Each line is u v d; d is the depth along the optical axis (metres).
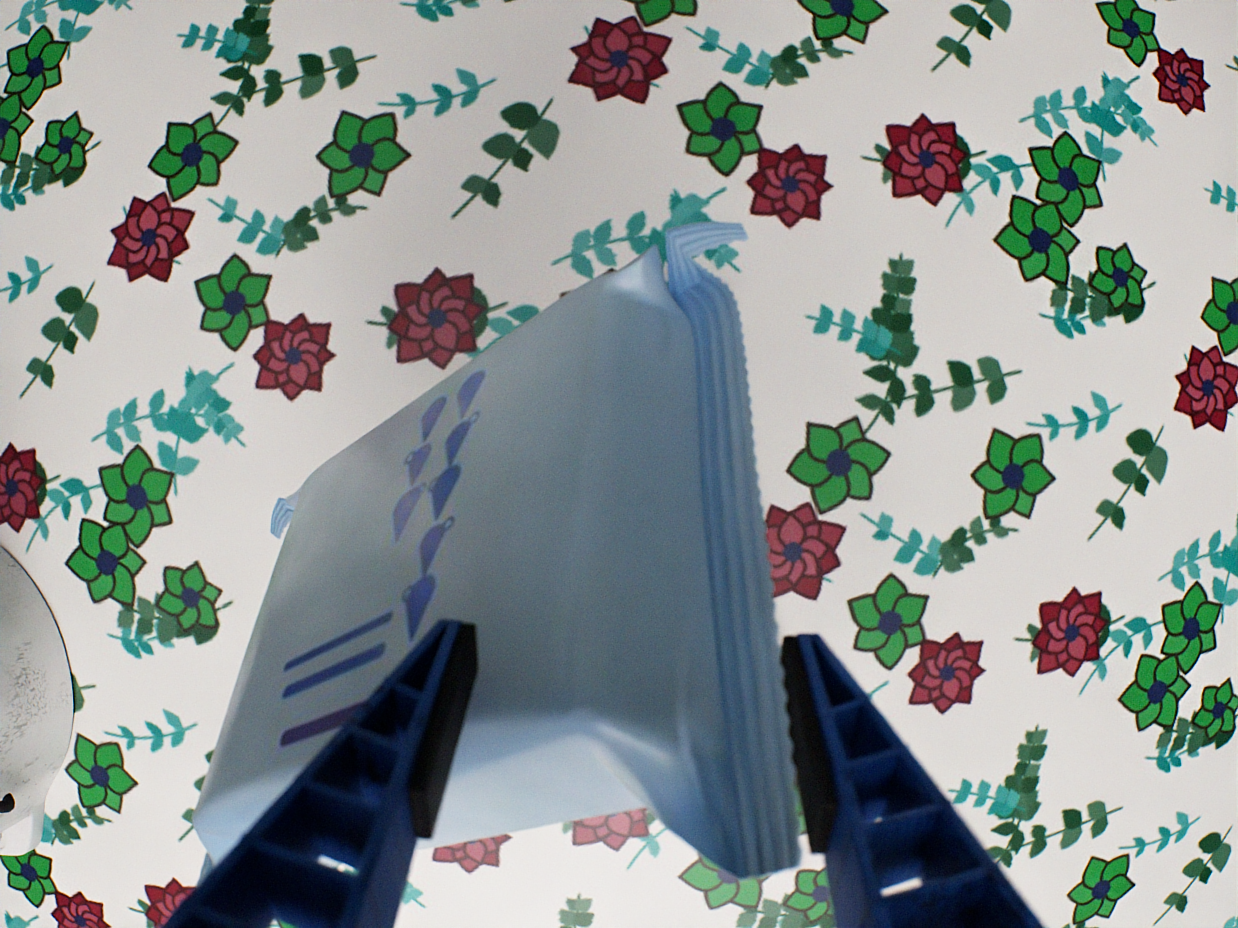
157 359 0.340
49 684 0.330
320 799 0.084
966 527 0.341
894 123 0.336
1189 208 0.337
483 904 0.346
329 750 0.090
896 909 0.071
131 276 0.339
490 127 0.337
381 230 0.338
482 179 0.337
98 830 0.346
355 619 0.154
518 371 0.167
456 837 0.143
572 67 0.336
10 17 0.335
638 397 0.148
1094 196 0.337
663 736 0.106
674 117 0.337
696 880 0.345
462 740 0.117
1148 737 0.343
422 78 0.336
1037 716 0.343
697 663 0.115
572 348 0.159
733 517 0.129
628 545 0.126
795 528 0.341
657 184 0.337
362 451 0.200
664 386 0.152
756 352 0.339
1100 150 0.336
